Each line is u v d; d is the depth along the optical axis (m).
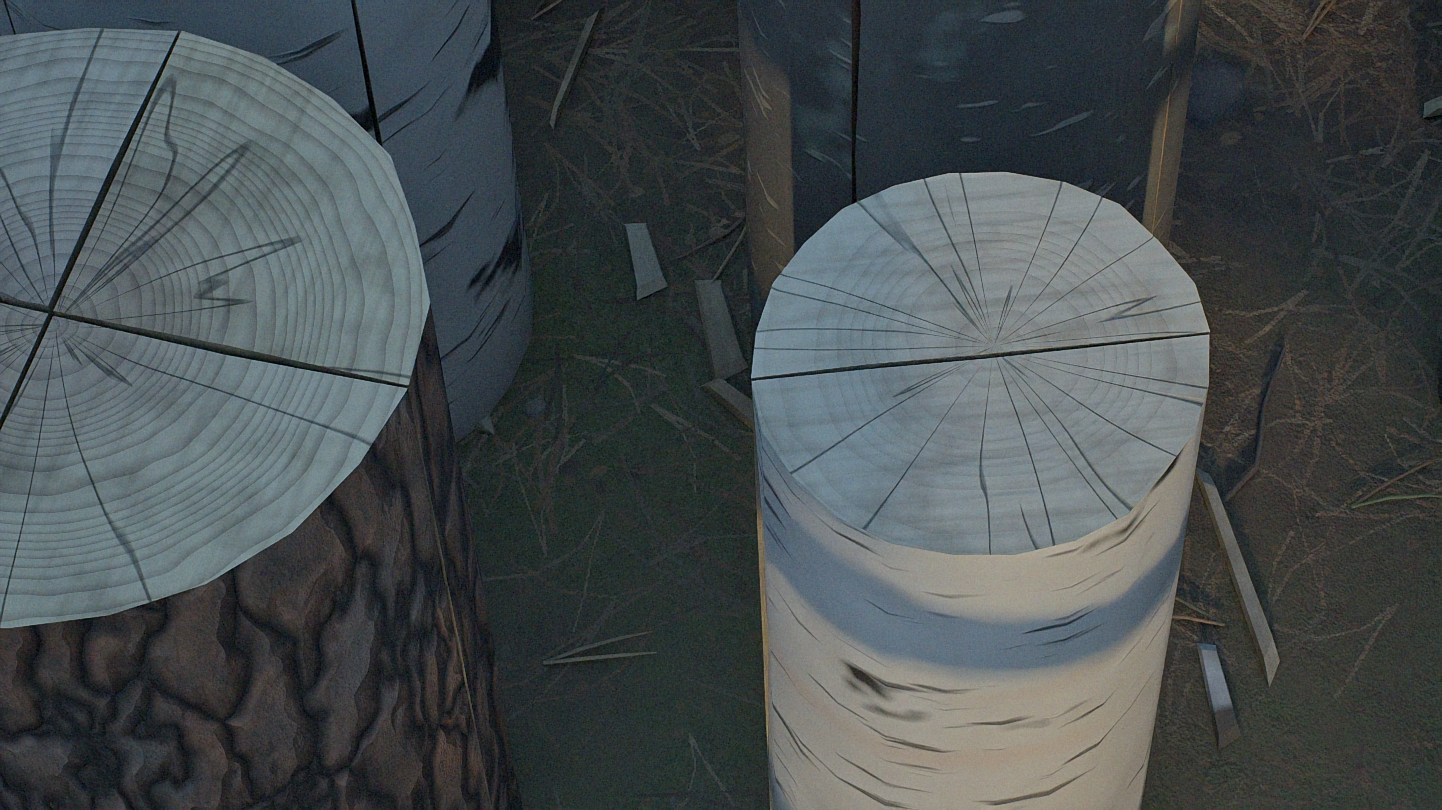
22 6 0.916
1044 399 0.745
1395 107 1.167
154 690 0.753
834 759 0.827
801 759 0.847
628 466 1.095
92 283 0.771
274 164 0.788
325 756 0.811
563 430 1.103
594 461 1.096
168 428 0.748
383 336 0.760
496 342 1.087
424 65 0.951
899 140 0.918
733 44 1.192
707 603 1.066
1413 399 1.101
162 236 0.777
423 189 0.991
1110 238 0.769
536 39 1.196
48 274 0.772
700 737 1.040
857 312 0.759
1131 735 0.840
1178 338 0.753
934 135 0.914
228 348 0.761
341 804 0.833
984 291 0.761
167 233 0.778
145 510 0.736
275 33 0.904
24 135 0.795
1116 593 0.756
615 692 1.050
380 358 0.757
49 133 0.795
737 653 1.056
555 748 1.040
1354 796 1.022
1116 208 0.773
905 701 0.782
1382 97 1.169
